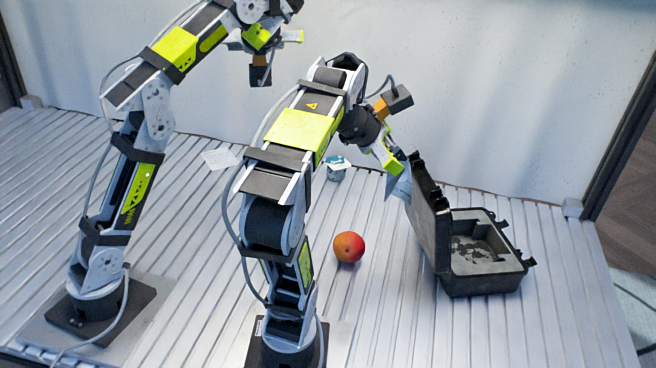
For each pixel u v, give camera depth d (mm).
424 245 1006
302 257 643
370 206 1261
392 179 907
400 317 975
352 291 1022
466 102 1227
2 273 1006
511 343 941
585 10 1040
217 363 867
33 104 1549
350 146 1381
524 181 1302
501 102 1200
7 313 928
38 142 1409
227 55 1312
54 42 1440
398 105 788
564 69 1116
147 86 738
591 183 1237
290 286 792
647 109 1078
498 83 1173
